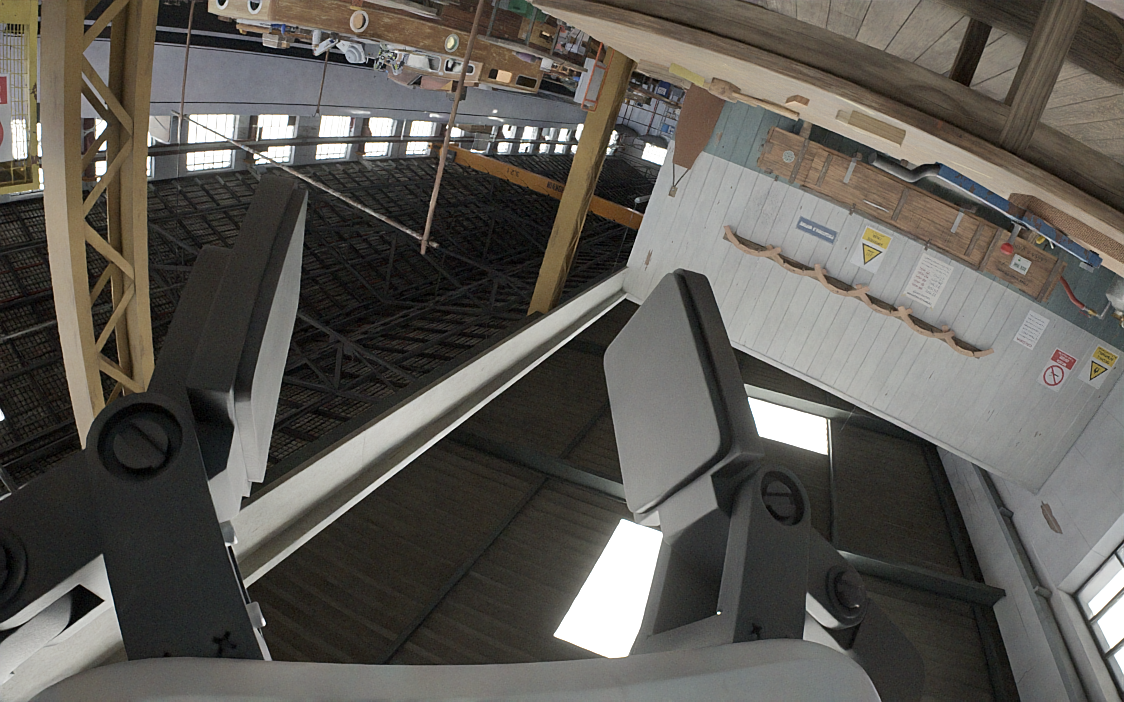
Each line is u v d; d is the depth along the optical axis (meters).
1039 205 1.157
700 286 0.100
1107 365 3.616
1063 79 2.065
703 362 0.090
